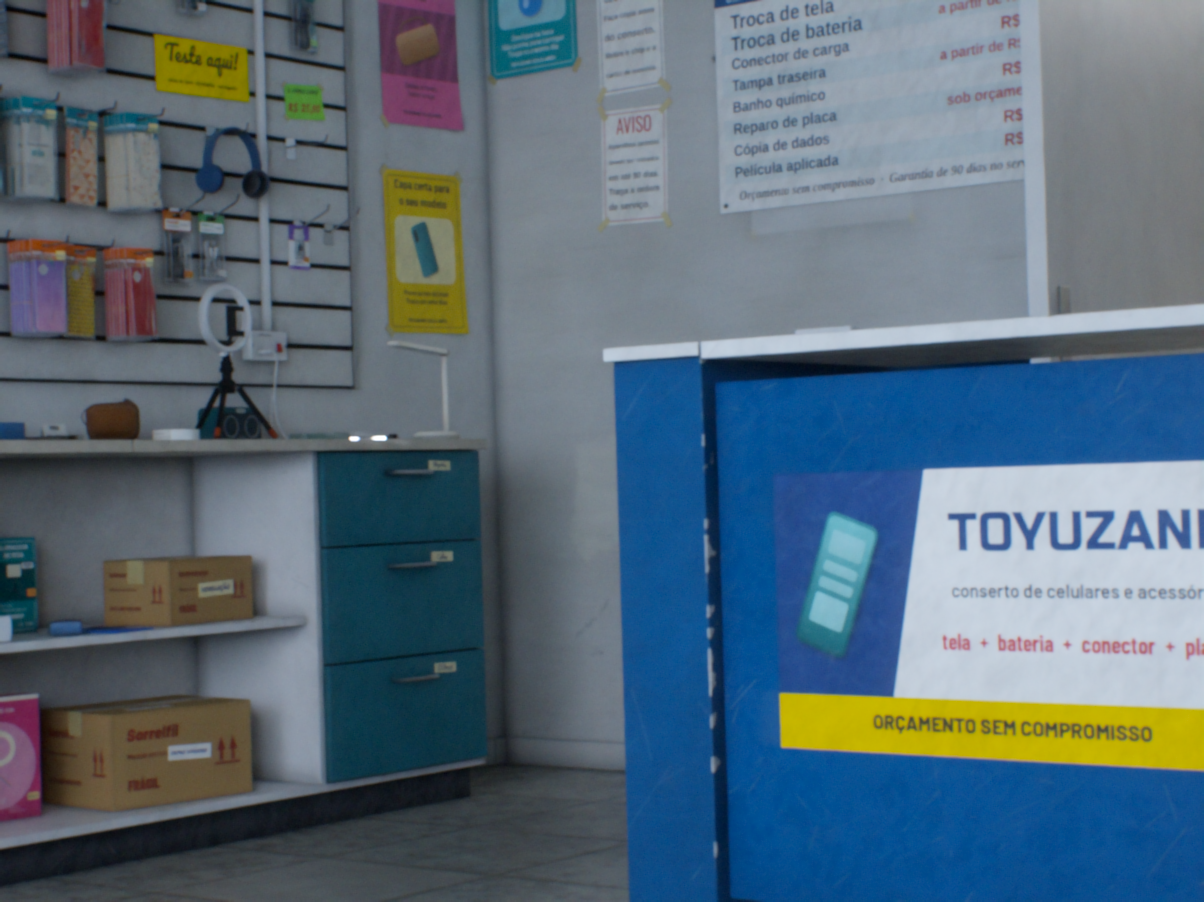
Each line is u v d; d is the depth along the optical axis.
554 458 6.107
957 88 5.364
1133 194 4.477
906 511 3.249
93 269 5.058
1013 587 3.148
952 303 5.381
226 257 5.451
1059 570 3.106
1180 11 4.694
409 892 4.253
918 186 5.429
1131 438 3.042
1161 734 3.020
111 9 5.179
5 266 4.925
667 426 3.476
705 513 3.437
